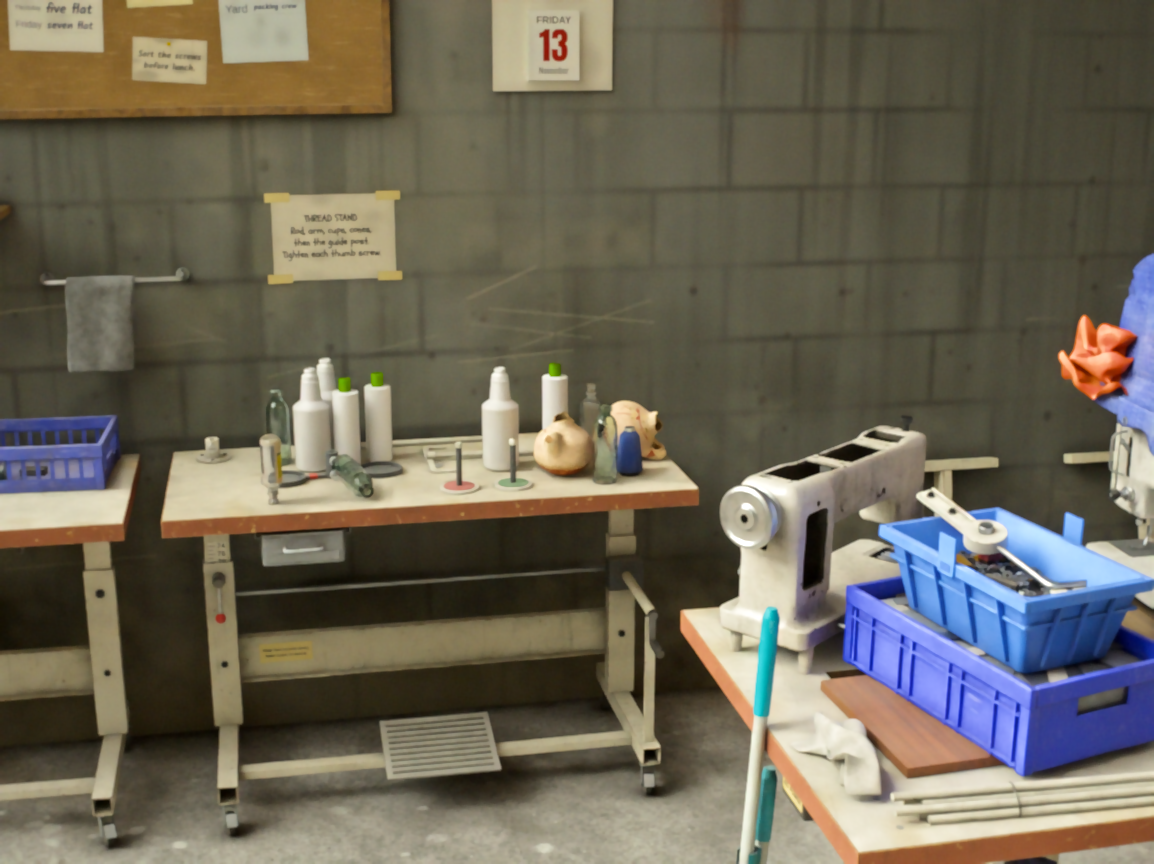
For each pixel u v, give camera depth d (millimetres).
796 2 3822
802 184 3952
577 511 3439
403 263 3791
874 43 3892
